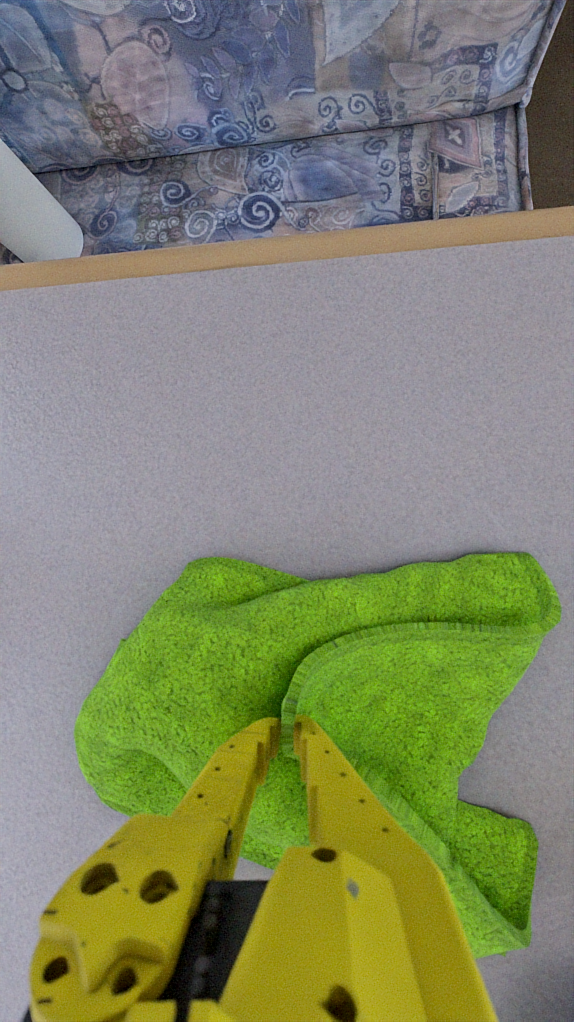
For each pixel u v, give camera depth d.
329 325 0.195
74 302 0.211
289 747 0.137
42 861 0.179
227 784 0.103
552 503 0.175
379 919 0.064
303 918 0.059
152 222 0.508
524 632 0.138
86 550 0.194
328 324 0.195
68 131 0.480
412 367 0.188
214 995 0.058
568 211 0.192
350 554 0.181
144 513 0.193
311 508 0.185
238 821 0.100
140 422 0.199
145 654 0.147
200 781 0.104
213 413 0.196
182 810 0.094
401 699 0.160
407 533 0.179
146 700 0.141
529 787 0.163
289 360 0.195
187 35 0.395
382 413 0.187
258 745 0.122
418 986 0.058
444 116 0.480
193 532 0.190
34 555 0.197
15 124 0.474
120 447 0.199
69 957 0.056
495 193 0.477
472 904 0.124
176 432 0.197
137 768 0.166
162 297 0.206
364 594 0.160
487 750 0.166
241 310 0.201
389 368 0.189
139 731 0.140
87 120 0.468
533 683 0.167
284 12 0.386
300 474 0.188
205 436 0.195
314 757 0.114
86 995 0.052
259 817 0.140
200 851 0.071
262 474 0.190
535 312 0.185
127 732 0.142
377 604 0.158
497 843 0.154
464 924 0.125
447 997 0.056
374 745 0.159
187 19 0.383
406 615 0.159
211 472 0.192
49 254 0.490
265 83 0.440
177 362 0.201
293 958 0.054
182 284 0.206
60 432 0.203
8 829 0.182
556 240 0.188
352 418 0.188
